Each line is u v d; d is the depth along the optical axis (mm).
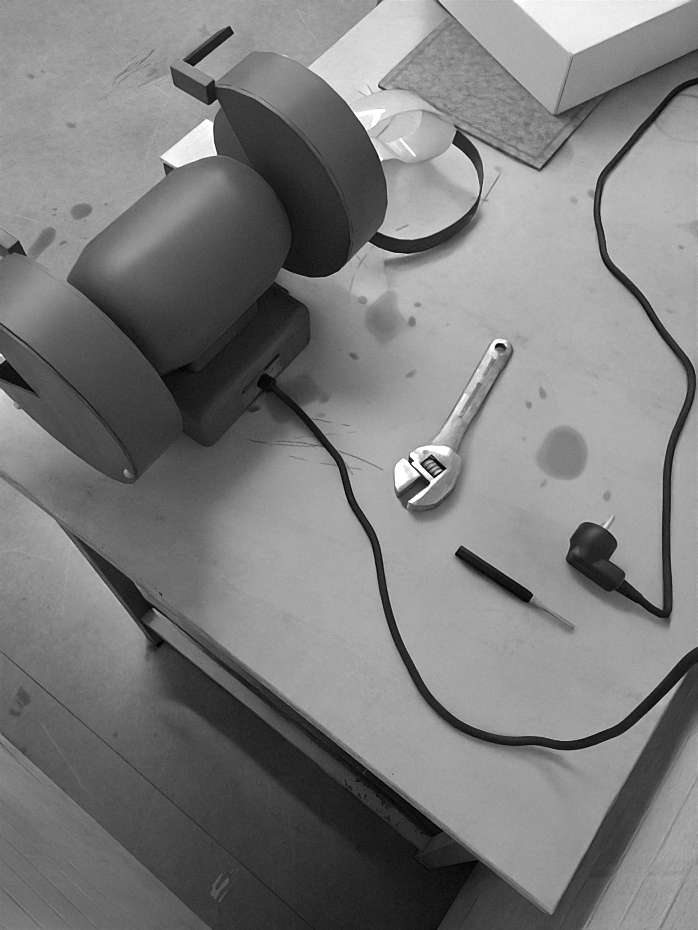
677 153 948
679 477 765
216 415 739
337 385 809
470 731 656
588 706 672
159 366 663
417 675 675
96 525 742
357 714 668
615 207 912
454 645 694
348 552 731
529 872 618
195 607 708
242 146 713
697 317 846
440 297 857
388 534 738
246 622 702
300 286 863
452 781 646
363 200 701
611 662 688
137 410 596
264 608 707
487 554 730
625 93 992
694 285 864
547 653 691
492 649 692
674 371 817
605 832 751
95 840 1256
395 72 1001
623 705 673
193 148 807
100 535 737
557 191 923
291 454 774
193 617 704
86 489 757
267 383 766
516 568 724
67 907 812
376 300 855
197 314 652
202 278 647
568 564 726
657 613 696
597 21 921
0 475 779
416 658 689
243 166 685
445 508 750
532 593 714
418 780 646
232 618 704
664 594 708
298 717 1307
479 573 722
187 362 689
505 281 867
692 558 729
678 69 1010
